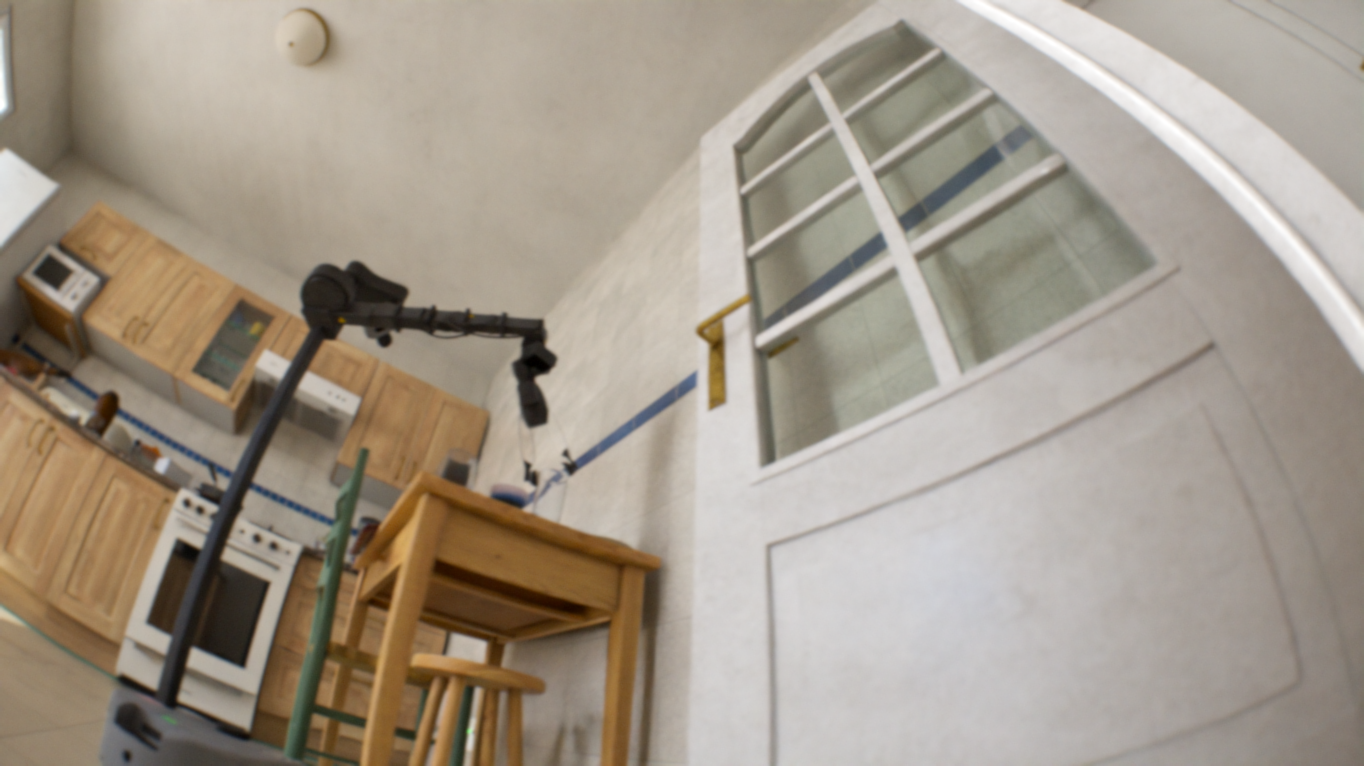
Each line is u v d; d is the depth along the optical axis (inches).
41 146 63.63
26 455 42.74
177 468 65.39
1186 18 33.55
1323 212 11.54
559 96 85.35
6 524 35.71
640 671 40.88
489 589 42.01
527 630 53.71
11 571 33.56
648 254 86.06
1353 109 16.21
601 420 70.87
